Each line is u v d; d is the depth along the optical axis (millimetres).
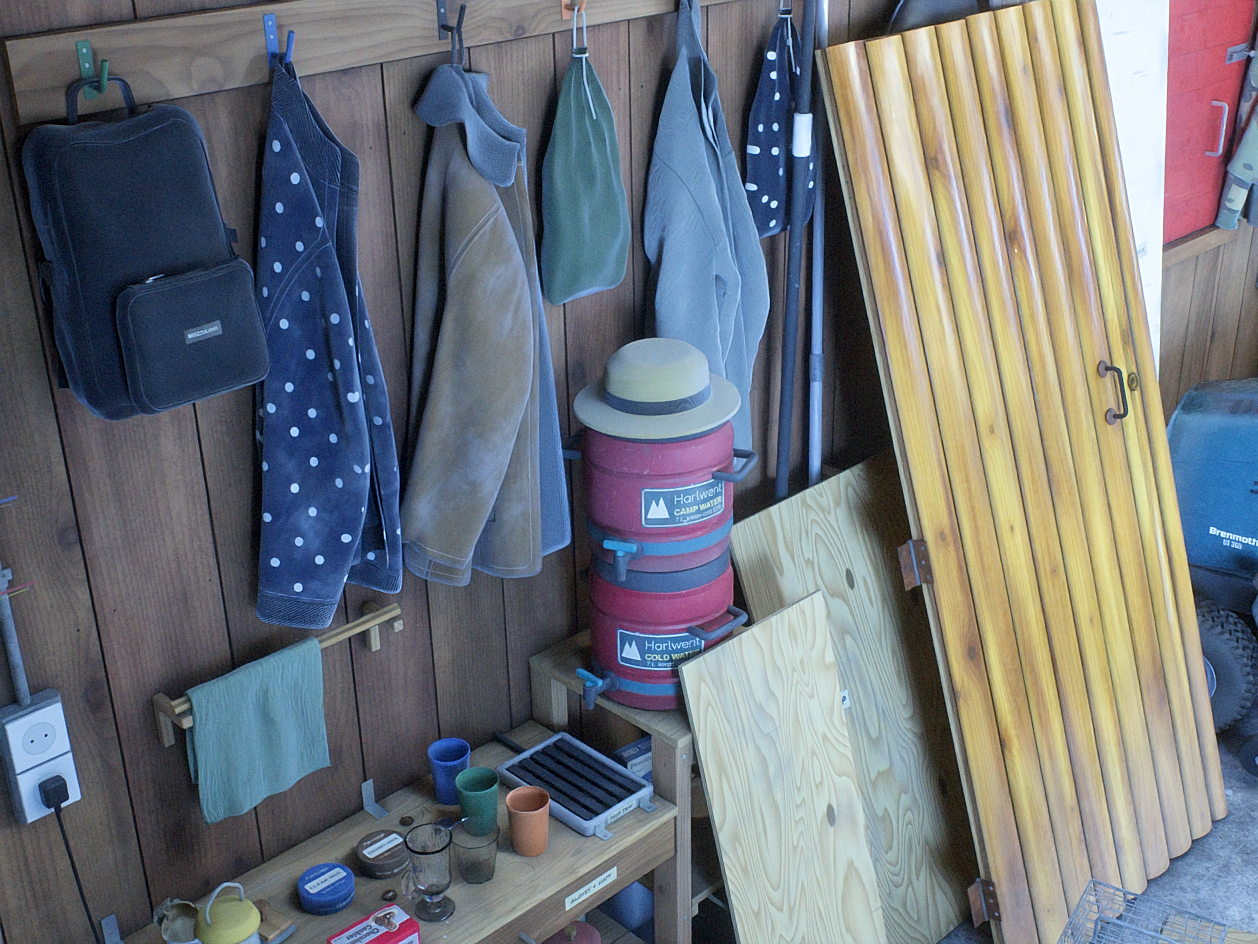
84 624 2275
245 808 2459
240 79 2168
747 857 2822
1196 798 3700
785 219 3015
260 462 2380
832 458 3490
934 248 3021
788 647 2871
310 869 2579
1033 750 3258
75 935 2428
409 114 2409
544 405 2614
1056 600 3308
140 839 2461
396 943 2408
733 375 2924
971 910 3194
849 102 2862
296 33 2208
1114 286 3443
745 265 2817
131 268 1987
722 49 2853
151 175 1996
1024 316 3237
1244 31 4276
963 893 3492
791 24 2880
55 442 2157
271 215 2220
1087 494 3391
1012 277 3220
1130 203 3903
